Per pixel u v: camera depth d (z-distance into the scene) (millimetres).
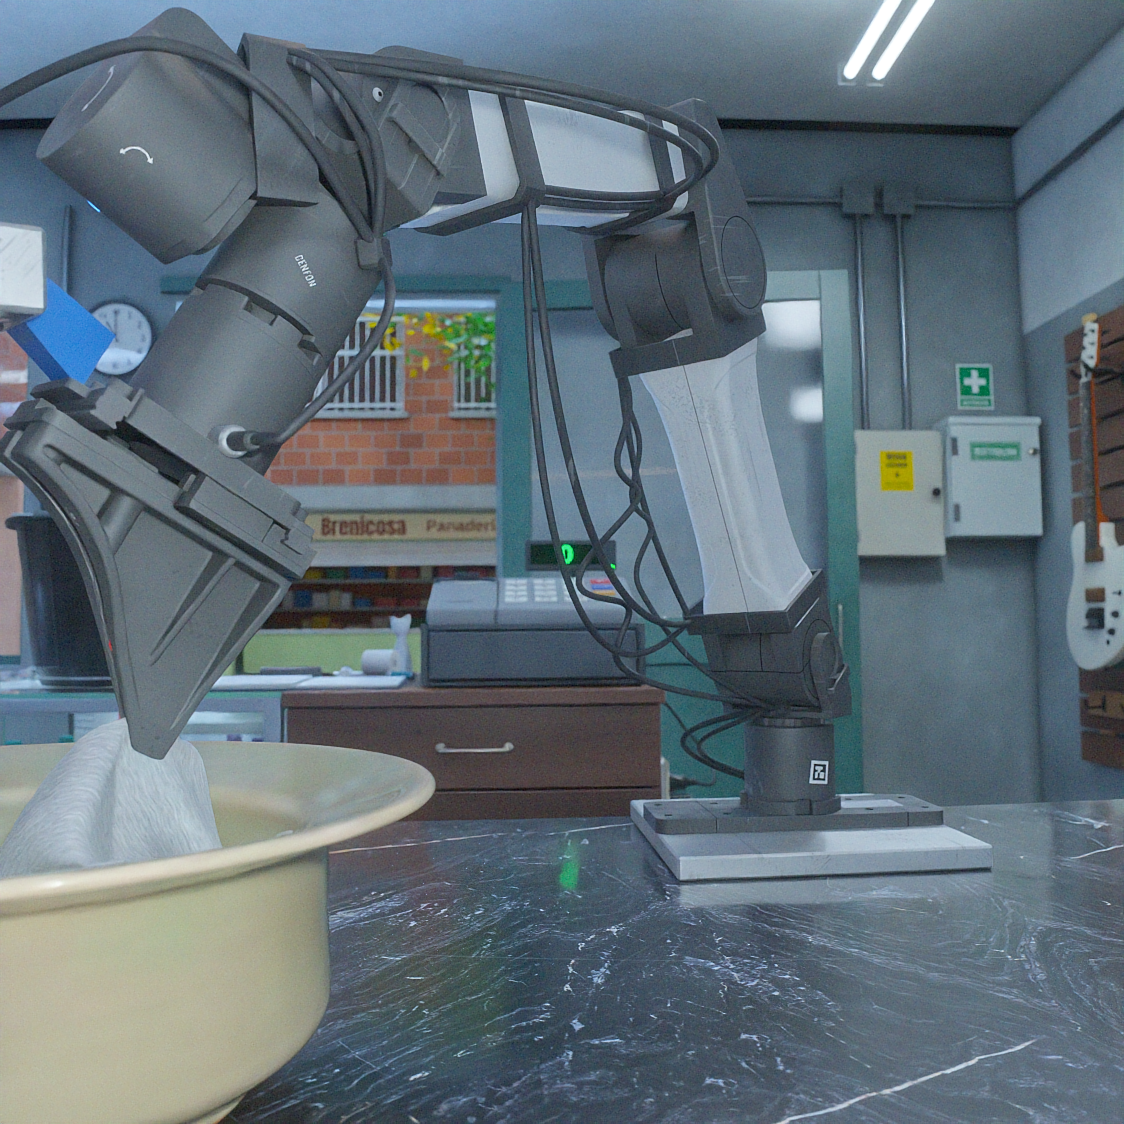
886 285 3364
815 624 674
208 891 269
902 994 410
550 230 3329
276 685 1458
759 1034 372
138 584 350
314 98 394
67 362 325
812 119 3304
